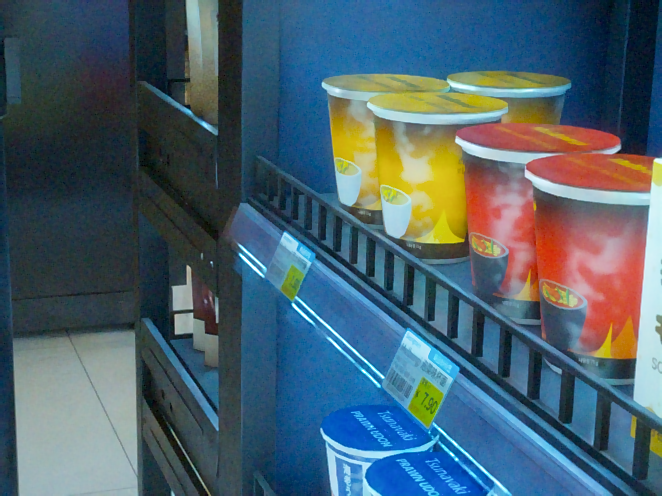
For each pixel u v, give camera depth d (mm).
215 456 1224
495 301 767
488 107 870
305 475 1209
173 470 1409
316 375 1187
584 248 649
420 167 862
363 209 973
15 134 2974
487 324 764
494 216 749
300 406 1189
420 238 880
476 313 688
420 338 735
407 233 883
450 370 696
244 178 1068
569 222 650
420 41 1138
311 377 1186
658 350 581
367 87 947
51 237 3061
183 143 1262
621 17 1160
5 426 1214
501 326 661
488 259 761
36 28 2931
